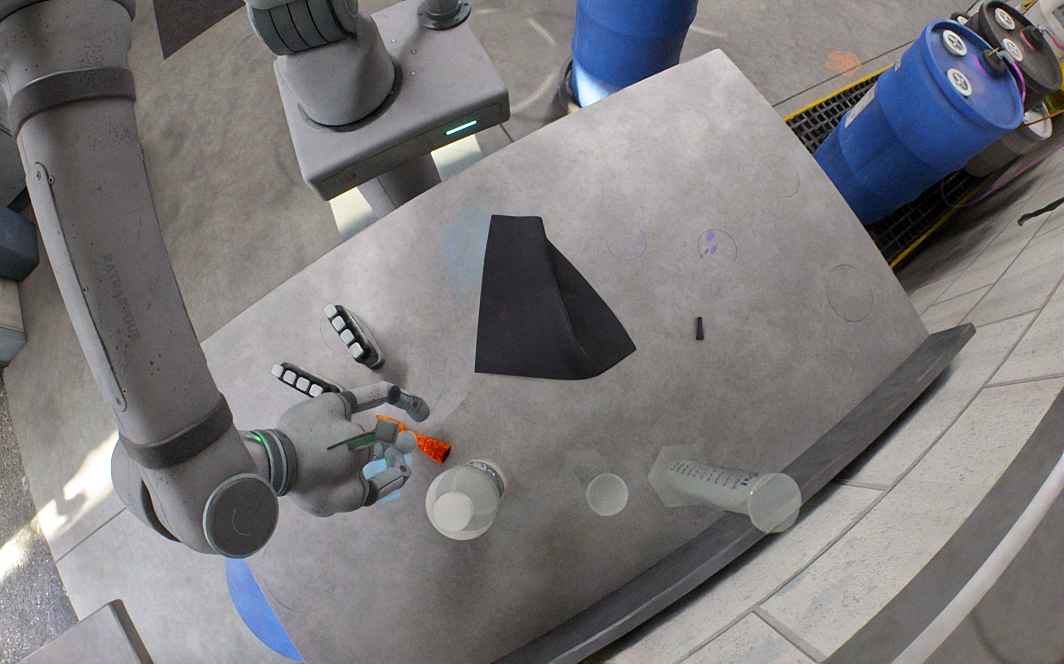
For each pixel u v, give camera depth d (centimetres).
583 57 130.6
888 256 140.4
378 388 47.3
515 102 164.4
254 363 59.3
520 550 55.7
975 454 36.4
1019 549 6.5
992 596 6.3
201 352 22.9
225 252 154.5
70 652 29.9
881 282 61.8
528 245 61.0
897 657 6.5
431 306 60.7
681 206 63.3
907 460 45.7
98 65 14.4
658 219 62.9
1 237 132.1
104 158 15.9
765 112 66.4
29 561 131.8
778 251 62.3
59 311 150.8
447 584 54.9
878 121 104.7
